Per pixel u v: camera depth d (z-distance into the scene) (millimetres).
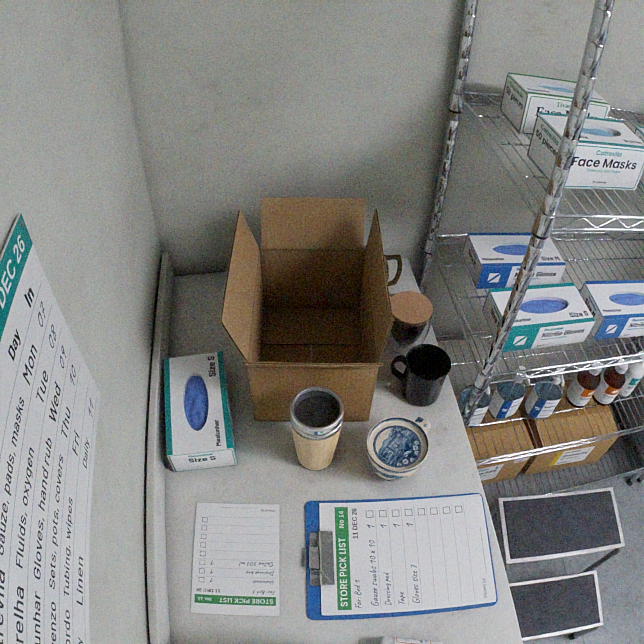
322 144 1105
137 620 667
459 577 836
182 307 1236
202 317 1217
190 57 908
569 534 1341
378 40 930
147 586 744
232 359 1142
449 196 1252
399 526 903
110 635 543
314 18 881
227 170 1123
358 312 1232
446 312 1579
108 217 792
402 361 1045
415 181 1208
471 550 869
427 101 1047
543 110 863
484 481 1710
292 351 1155
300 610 803
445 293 1515
